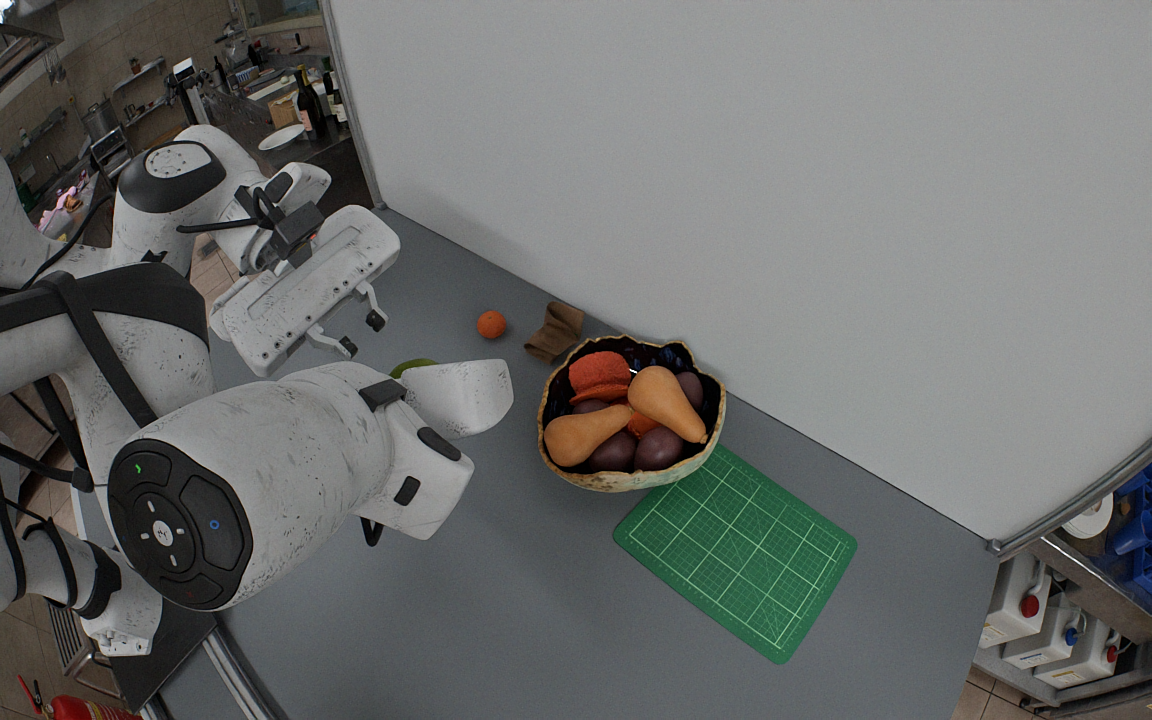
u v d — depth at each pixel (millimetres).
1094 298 273
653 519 606
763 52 374
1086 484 360
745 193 498
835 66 339
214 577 110
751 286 581
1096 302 273
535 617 519
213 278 2324
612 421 578
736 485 636
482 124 693
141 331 149
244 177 344
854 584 528
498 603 530
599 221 681
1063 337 320
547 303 880
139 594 383
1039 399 374
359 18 683
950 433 495
